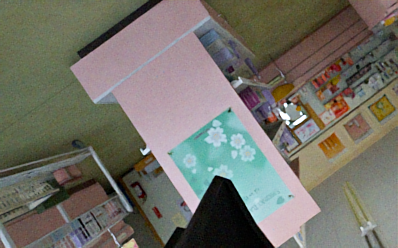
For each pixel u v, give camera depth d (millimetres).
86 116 1812
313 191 4514
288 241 3493
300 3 2725
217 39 1224
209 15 1138
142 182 4962
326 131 4683
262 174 1068
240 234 108
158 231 4894
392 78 4874
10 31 893
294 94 4619
